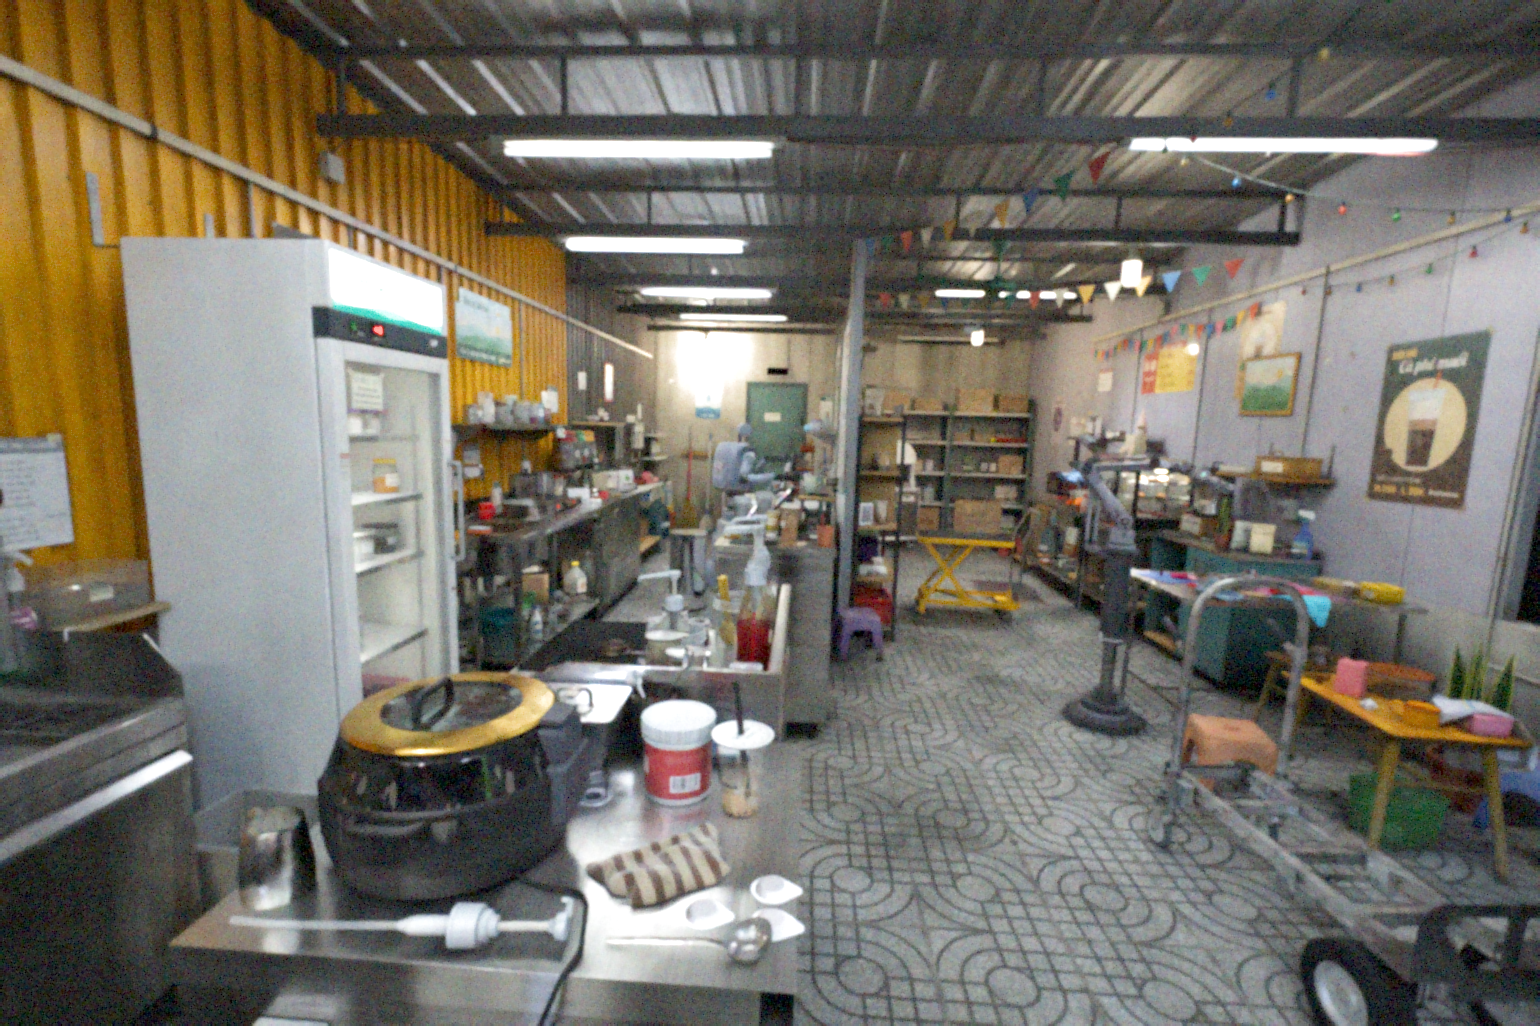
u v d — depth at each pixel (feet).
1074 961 6.343
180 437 6.560
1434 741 7.518
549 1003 2.448
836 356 23.284
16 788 4.206
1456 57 8.701
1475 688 8.927
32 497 6.261
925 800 9.032
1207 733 9.157
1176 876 7.618
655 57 9.267
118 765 4.847
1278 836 8.448
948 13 8.435
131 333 6.447
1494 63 9.159
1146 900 7.209
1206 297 16.816
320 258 6.236
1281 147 8.912
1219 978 6.194
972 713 11.873
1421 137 8.771
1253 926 6.870
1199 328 16.854
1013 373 30.176
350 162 10.411
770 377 30.865
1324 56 5.969
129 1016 4.992
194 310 6.378
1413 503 10.863
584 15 8.714
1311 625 12.085
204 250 6.293
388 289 7.229
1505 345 9.521
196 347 6.426
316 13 8.862
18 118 6.107
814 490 13.467
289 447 6.505
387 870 2.752
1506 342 9.509
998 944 6.526
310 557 6.646
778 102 10.810
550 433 18.785
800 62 9.136
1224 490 10.733
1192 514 15.487
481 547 12.107
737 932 2.693
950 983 6.048
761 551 5.558
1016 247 18.173
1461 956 5.898
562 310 19.426
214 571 6.730
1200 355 16.979
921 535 17.921
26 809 4.277
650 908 2.868
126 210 7.028
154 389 6.509
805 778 9.506
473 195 14.085
